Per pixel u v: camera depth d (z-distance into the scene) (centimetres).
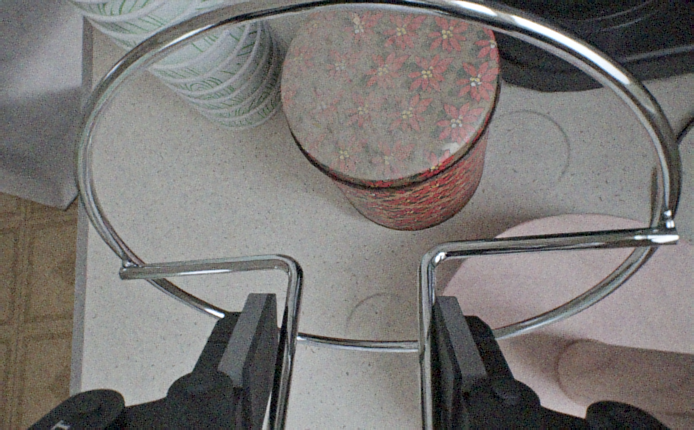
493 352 12.0
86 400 9.4
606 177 33.5
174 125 41.5
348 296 35.7
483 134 23.9
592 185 33.6
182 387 10.0
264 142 39.4
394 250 35.6
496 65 23.1
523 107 35.6
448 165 23.7
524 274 28.0
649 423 9.1
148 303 39.0
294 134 24.7
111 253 40.5
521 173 34.7
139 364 38.2
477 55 23.2
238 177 39.3
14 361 145.2
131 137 42.1
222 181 39.6
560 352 26.8
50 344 143.8
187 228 39.5
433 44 23.7
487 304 28.1
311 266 36.7
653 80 34.1
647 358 16.2
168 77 32.3
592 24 31.2
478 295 28.3
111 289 39.9
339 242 36.6
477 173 31.1
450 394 10.9
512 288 28.0
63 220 150.7
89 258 40.8
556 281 27.6
